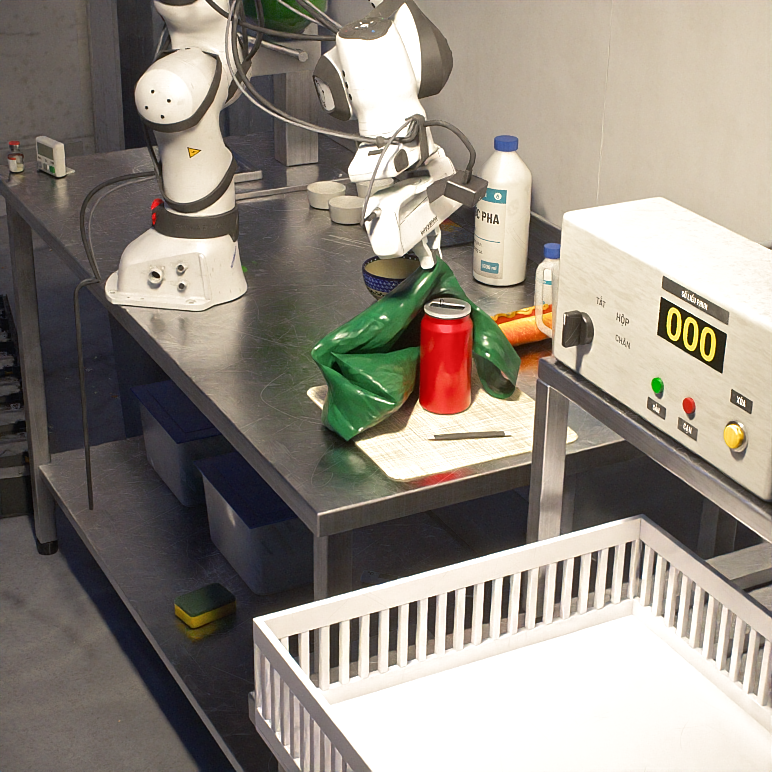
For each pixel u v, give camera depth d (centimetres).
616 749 162.1
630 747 162.5
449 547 306.4
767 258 153.2
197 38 237.6
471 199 199.1
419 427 210.7
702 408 149.5
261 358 230.2
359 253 269.7
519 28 272.8
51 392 415.8
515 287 256.8
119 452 339.4
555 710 167.8
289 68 298.7
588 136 260.4
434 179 206.7
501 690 170.8
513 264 255.6
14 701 296.3
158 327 239.8
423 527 313.1
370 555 303.3
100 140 503.1
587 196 263.9
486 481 200.5
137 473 331.1
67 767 279.4
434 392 212.7
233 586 292.7
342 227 281.3
